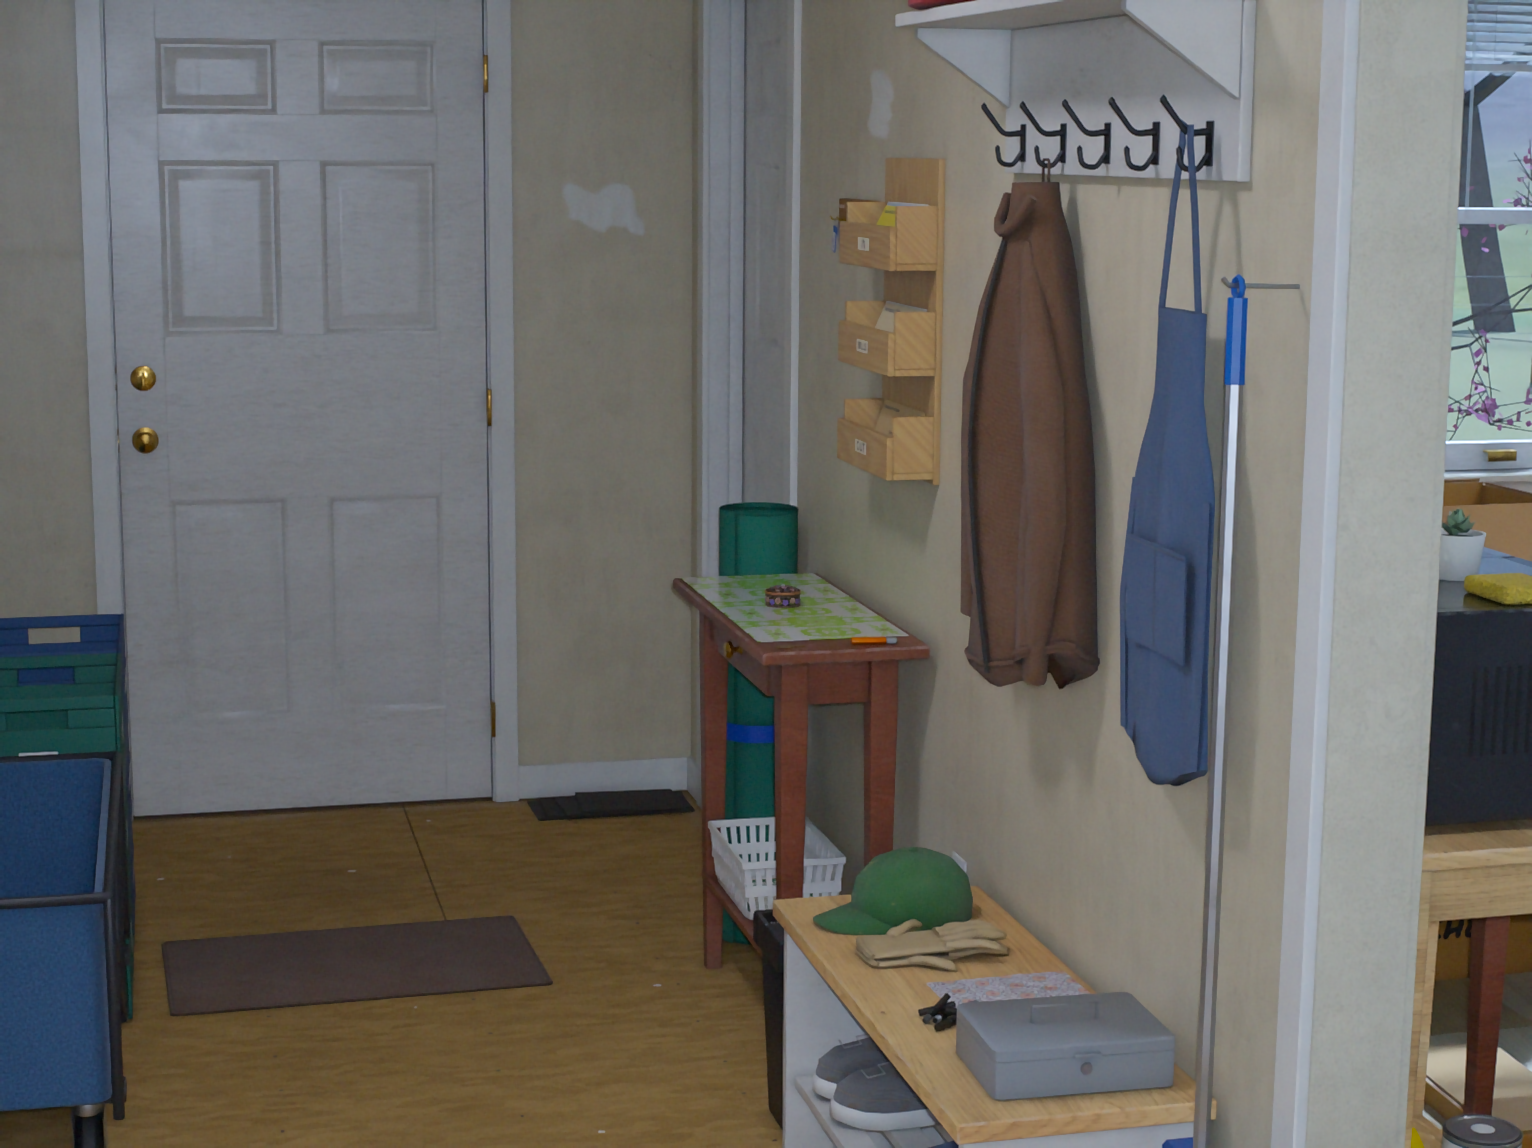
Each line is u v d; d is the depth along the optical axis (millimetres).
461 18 5897
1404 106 2725
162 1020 4663
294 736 6100
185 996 4779
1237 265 3032
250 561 6003
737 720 5068
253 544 5998
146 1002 4760
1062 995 3522
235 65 5793
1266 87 2933
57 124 5715
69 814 4438
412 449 6048
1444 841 3069
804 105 5023
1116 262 3416
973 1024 3215
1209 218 3108
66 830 4442
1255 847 3041
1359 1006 2910
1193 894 3233
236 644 6029
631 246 6092
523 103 5967
